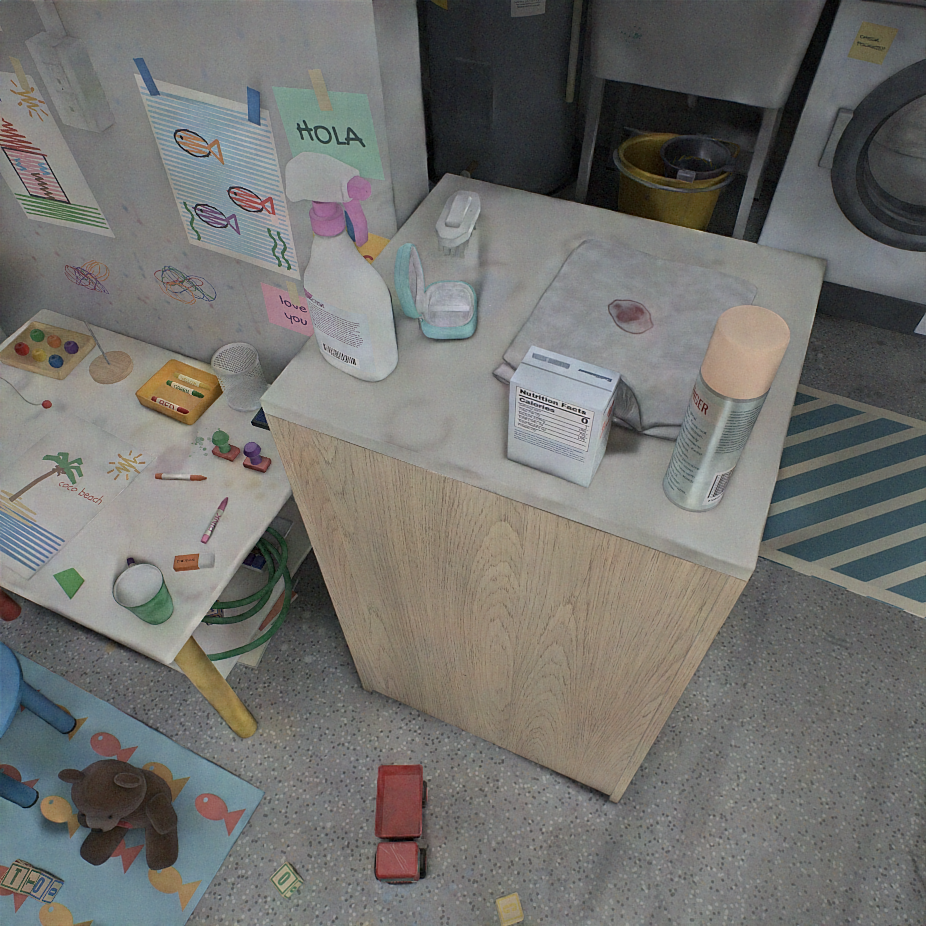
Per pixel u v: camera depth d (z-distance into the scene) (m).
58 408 1.369
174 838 1.335
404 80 0.908
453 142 2.449
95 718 1.511
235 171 1.064
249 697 1.535
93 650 1.607
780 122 2.502
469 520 0.832
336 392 0.831
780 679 1.533
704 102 2.556
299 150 0.985
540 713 1.202
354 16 0.813
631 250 0.950
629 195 2.356
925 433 1.918
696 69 1.939
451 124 2.405
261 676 1.563
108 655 1.599
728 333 0.565
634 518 0.719
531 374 0.678
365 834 1.371
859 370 2.068
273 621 1.625
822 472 1.849
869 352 2.111
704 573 0.718
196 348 1.475
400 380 0.840
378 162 0.945
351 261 0.741
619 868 1.328
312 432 0.832
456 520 0.844
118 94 1.048
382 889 1.316
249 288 1.257
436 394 0.825
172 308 1.403
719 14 1.817
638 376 0.822
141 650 1.078
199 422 1.340
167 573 1.150
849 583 1.658
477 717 1.357
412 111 0.952
